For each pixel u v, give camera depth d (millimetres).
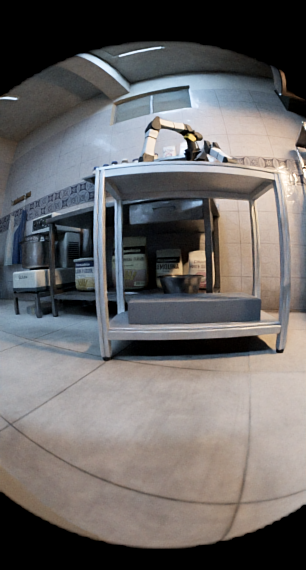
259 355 915
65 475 287
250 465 318
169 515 204
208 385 709
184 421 520
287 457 303
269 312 1754
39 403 555
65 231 2071
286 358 839
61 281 2028
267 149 1600
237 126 1645
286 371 724
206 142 1133
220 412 546
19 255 2793
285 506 138
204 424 499
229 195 1168
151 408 589
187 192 1177
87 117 2190
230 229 1873
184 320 973
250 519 144
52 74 1024
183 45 755
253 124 1577
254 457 341
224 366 847
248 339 1143
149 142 983
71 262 2199
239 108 1572
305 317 1485
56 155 2429
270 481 247
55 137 2414
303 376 655
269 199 1703
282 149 1540
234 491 249
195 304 962
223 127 1698
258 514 152
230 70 1353
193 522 177
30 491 188
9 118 1759
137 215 1430
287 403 521
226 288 1960
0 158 2532
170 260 1817
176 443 432
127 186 1077
